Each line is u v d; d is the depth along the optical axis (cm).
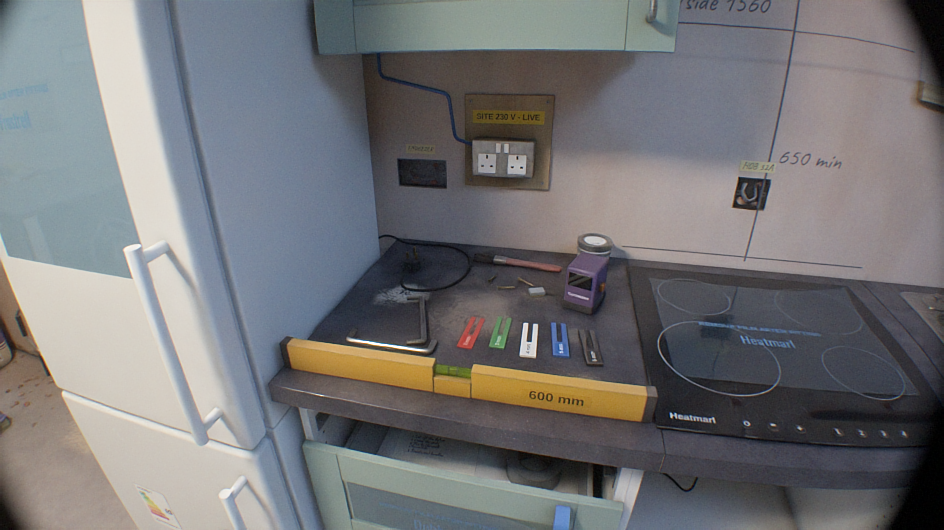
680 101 95.2
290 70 75.8
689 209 104.1
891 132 84.9
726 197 100.8
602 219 110.5
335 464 84.1
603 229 111.5
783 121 91.0
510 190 113.3
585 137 103.5
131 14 46.0
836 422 60.0
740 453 57.7
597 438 61.8
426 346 81.7
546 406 66.7
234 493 75.4
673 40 64.0
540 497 73.9
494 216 117.4
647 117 98.3
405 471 79.6
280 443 82.5
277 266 77.7
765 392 67.1
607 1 64.2
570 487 100.5
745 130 93.9
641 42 65.3
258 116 69.0
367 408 69.2
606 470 74.3
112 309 68.5
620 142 102.0
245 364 71.3
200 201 59.1
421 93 108.9
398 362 70.0
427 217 122.4
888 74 80.6
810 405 63.7
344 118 96.2
